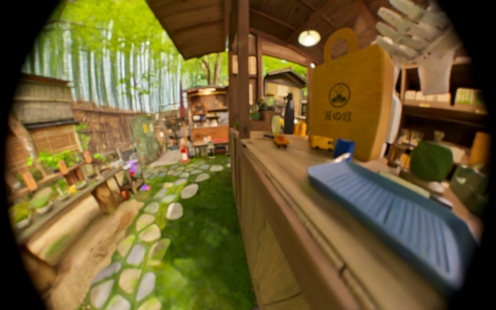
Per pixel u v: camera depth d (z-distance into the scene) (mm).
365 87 157
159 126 3412
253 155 245
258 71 1248
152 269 445
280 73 2354
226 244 750
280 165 189
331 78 246
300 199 103
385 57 87
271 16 726
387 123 176
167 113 3675
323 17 513
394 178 95
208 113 3991
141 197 1173
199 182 1666
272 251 139
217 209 1127
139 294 266
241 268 576
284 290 93
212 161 2580
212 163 2455
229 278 508
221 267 575
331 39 184
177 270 498
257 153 261
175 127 3992
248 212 324
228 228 906
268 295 150
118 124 2029
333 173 142
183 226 875
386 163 187
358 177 124
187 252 645
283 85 2580
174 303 303
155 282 374
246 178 324
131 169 1144
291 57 1231
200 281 466
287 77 2512
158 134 3427
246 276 520
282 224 91
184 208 1104
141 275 376
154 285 356
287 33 959
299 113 2990
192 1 288
